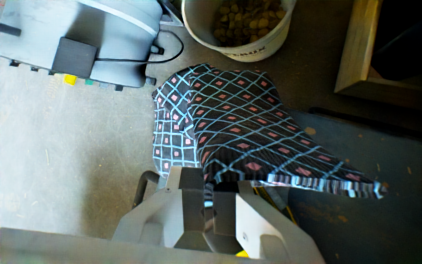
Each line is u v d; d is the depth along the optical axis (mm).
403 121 565
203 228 83
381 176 166
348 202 173
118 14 595
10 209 1322
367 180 85
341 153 180
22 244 53
